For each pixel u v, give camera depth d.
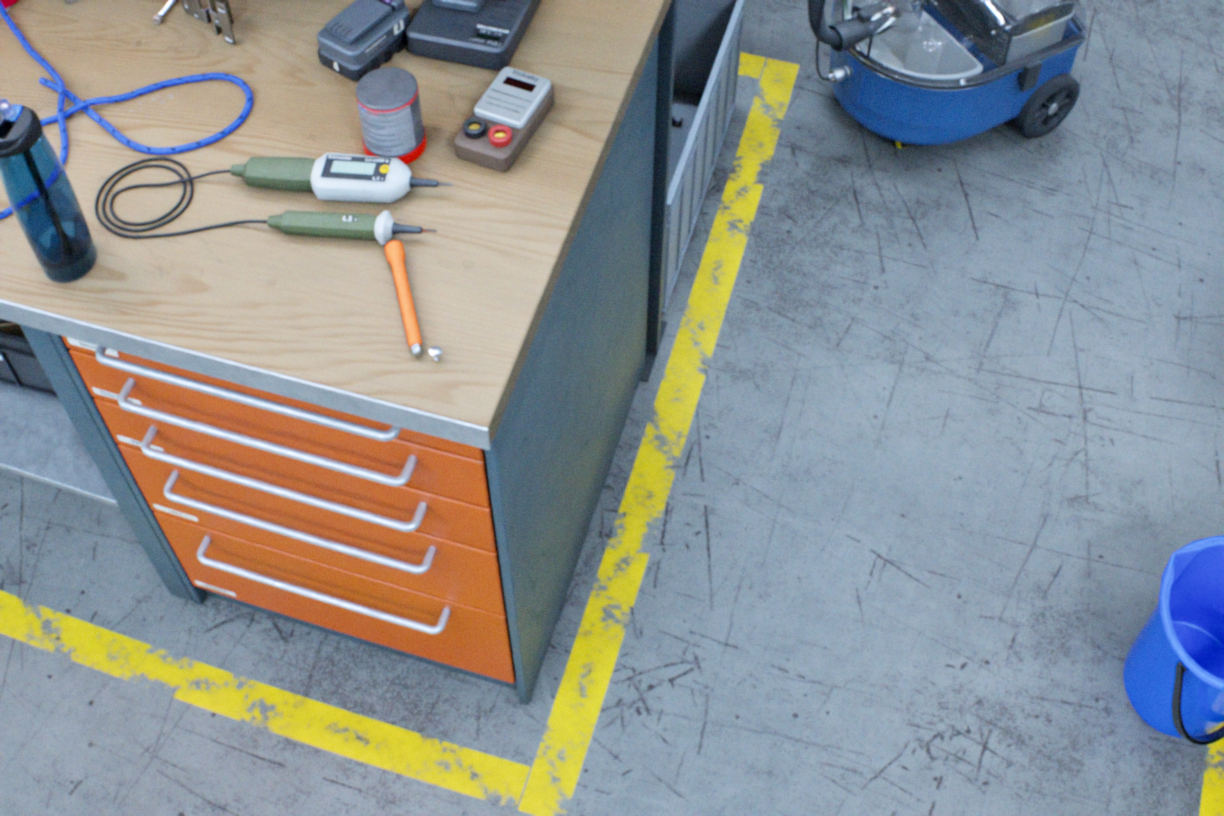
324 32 1.691
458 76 1.713
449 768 2.136
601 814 2.094
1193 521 2.372
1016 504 2.397
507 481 1.648
